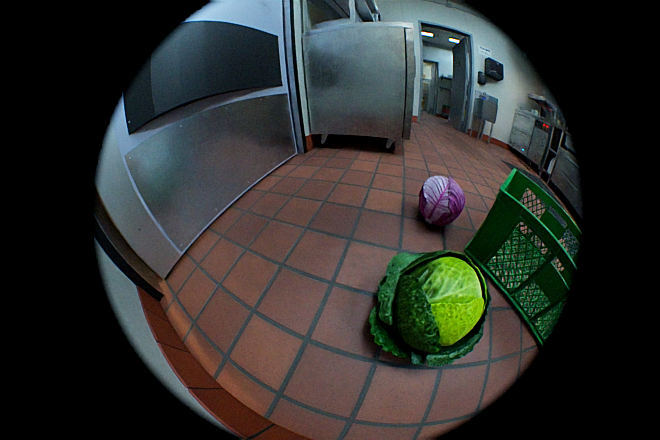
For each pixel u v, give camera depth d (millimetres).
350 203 615
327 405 147
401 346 209
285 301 336
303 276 390
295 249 459
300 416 120
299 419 113
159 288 278
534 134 903
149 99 137
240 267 407
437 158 986
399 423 91
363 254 435
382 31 472
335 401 155
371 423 104
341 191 682
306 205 620
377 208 584
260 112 653
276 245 472
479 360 150
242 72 423
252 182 743
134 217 206
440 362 140
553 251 106
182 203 399
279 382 183
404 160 934
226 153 550
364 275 385
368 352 239
